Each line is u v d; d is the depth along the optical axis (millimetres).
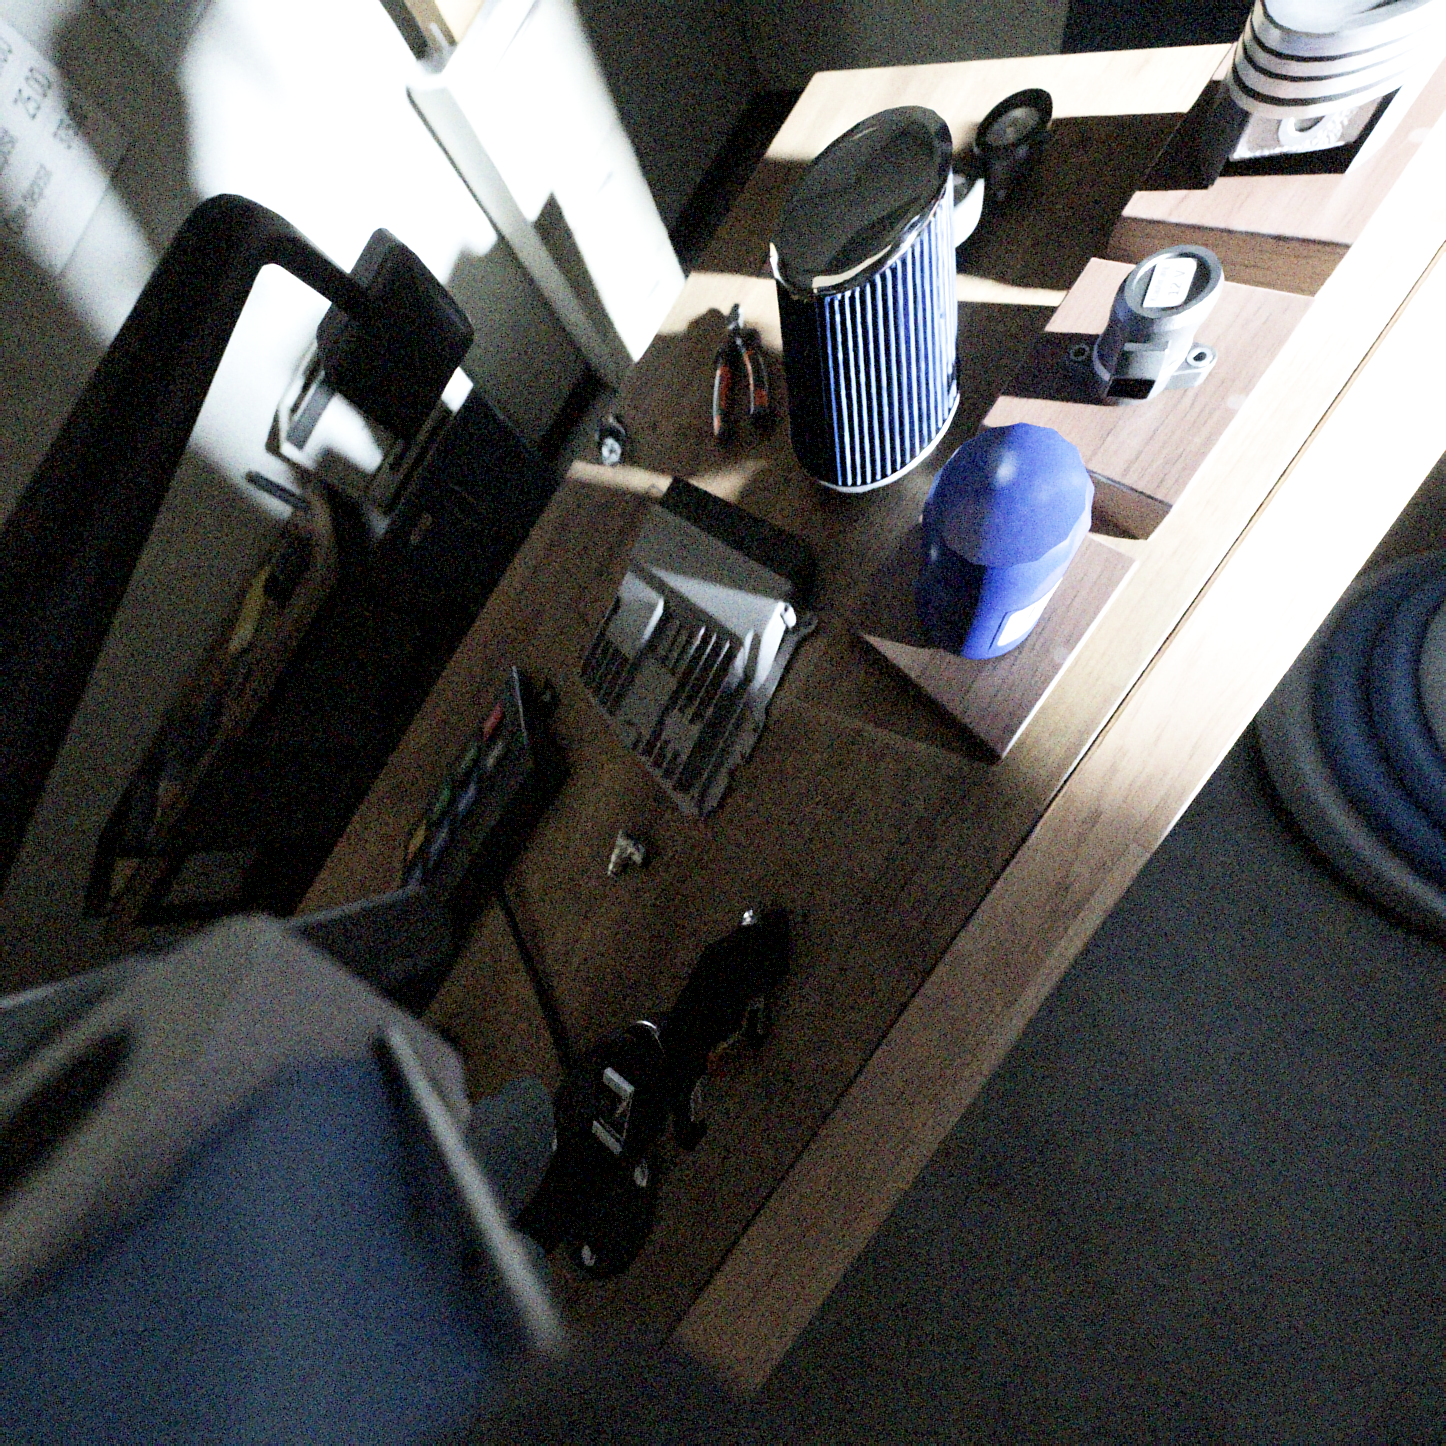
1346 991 697
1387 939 691
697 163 2074
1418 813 598
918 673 260
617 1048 187
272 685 1369
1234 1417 643
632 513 469
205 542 1547
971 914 244
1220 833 809
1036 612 206
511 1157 89
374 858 529
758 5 1823
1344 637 685
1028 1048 856
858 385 264
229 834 1261
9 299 1096
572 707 435
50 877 1689
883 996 250
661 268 1668
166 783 1484
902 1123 231
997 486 179
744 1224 253
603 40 1636
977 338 332
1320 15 198
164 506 1440
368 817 559
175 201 1191
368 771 1476
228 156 1214
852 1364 854
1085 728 239
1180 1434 661
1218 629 224
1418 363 214
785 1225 243
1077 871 225
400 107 1382
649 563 378
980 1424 757
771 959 244
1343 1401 606
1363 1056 673
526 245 1546
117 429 81
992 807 249
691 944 312
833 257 221
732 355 436
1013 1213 806
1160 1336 693
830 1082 251
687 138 1992
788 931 282
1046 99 306
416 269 183
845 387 261
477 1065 374
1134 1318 710
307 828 2318
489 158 1222
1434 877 599
